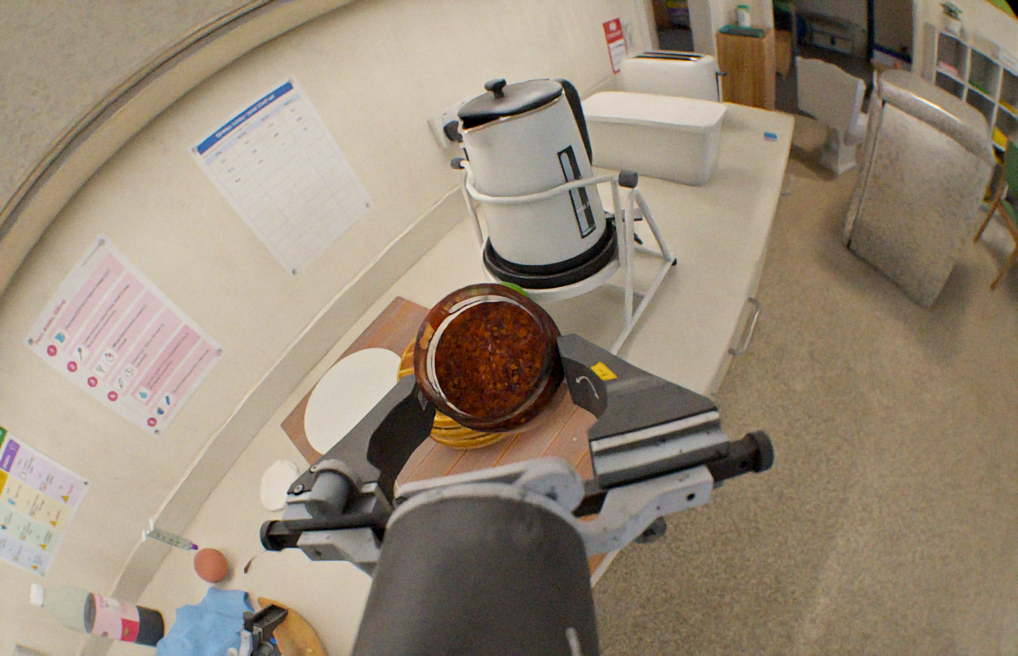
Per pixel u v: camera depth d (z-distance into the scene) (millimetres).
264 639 324
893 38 1746
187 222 443
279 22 303
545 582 66
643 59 678
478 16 591
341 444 152
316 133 522
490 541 72
